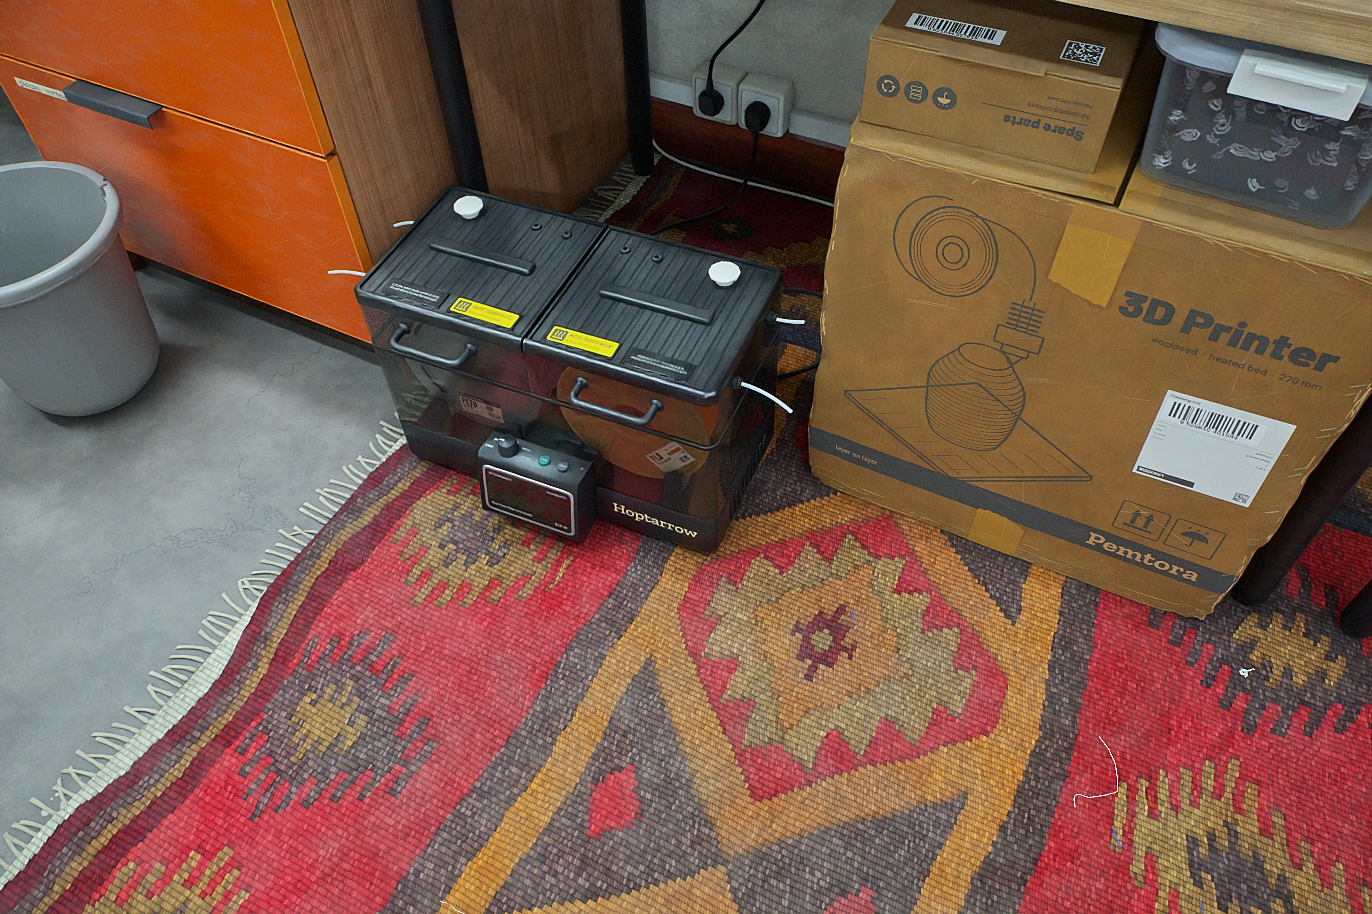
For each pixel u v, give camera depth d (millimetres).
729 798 1145
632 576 1330
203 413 1538
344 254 1361
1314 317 916
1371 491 1386
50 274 1292
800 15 1624
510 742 1192
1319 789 1133
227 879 1099
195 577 1354
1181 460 1095
